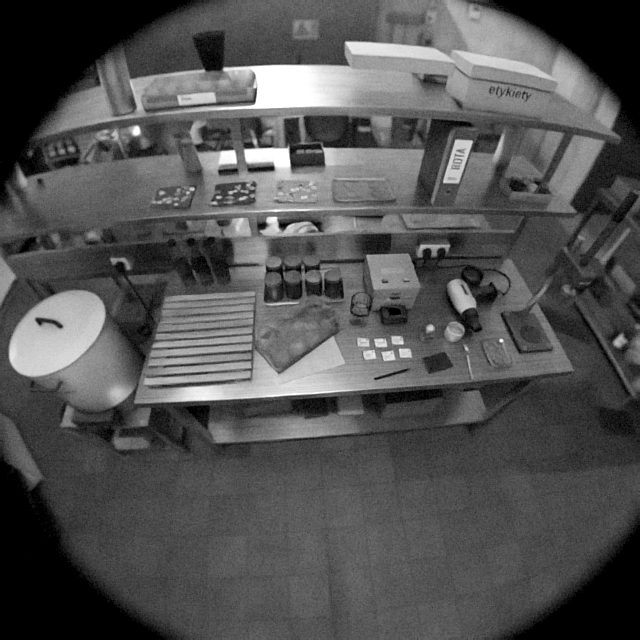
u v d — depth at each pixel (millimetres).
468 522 1572
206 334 1143
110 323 1111
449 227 1607
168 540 1456
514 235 1393
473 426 1832
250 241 1289
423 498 1644
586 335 2357
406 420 1701
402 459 1766
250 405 1583
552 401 2008
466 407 1758
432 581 1405
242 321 1185
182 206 945
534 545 1496
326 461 1744
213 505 1576
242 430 1630
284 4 2201
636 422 1918
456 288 1269
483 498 1646
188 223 1513
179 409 1207
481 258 1524
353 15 2325
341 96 771
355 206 981
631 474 1704
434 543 1511
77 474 1599
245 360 1113
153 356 1078
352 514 1587
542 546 1491
